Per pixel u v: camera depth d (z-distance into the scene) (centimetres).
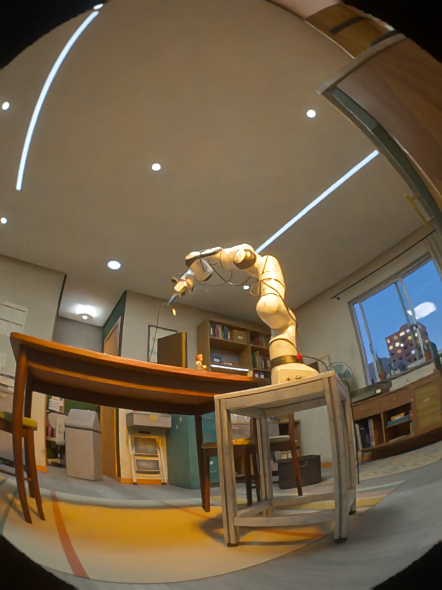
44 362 89.1
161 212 267.6
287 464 212.6
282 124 190.2
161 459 295.7
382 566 25.2
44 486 136.2
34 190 214.2
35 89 120.4
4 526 30.9
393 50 20.7
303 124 189.1
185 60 136.3
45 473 203.9
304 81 152.8
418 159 21.1
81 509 102.8
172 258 330.3
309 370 102.4
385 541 41.4
